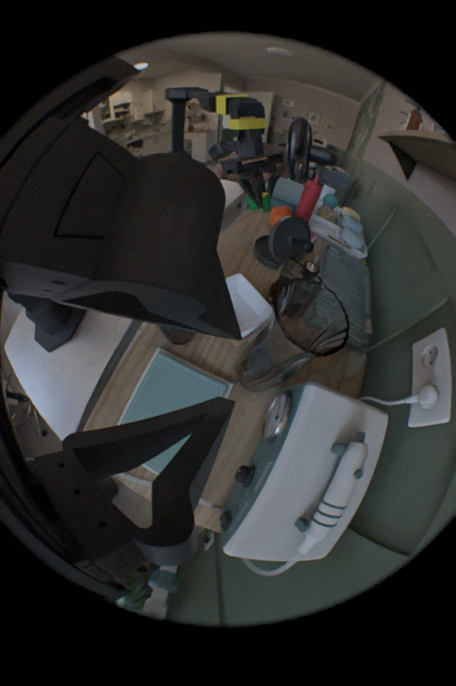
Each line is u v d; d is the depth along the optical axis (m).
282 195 0.471
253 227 0.482
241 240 0.449
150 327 0.327
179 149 0.394
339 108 1.089
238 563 0.207
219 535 0.432
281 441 0.168
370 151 0.547
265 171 0.257
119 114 1.247
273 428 0.211
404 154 0.156
